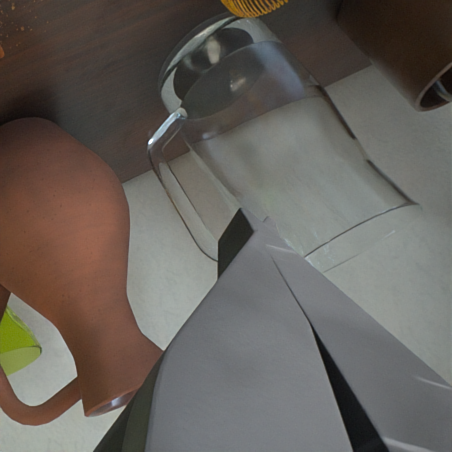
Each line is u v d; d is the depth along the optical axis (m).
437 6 0.395
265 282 0.070
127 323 0.363
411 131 0.568
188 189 0.592
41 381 0.542
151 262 0.568
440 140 0.559
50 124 0.421
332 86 0.606
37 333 0.562
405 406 0.053
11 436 0.527
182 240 0.570
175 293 0.550
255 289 0.067
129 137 0.511
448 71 0.460
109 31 0.378
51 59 0.379
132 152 0.537
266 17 0.437
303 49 0.501
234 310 0.061
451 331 0.488
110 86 0.432
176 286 0.553
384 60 0.438
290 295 0.069
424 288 0.507
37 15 0.340
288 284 0.072
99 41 0.383
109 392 0.333
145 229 0.583
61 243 0.359
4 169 0.378
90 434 0.514
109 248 0.372
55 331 0.559
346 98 0.597
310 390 0.051
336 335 0.063
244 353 0.053
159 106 0.486
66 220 0.358
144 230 0.583
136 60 0.417
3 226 0.366
